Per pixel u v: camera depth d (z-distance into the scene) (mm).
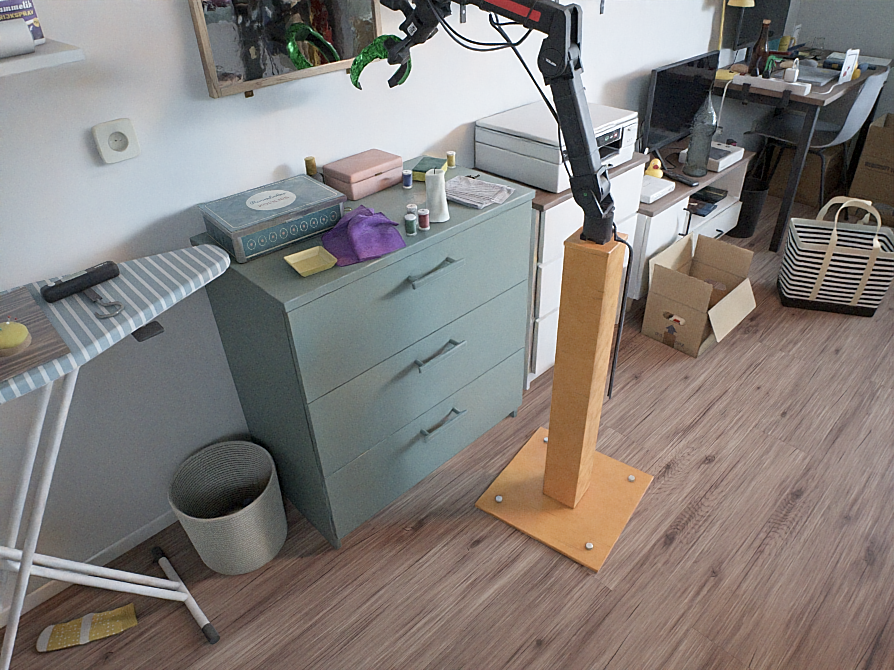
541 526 1652
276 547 1602
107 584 1305
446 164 1680
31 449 1143
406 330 1435
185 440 1640
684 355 2267
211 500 1680
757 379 2138
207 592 1529
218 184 1418
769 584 1489
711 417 1990
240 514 1439
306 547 1635
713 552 1574
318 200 1349
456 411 1695
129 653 1398
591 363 1400
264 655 1391
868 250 2259
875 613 1406
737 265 2323
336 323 1270
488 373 1765
